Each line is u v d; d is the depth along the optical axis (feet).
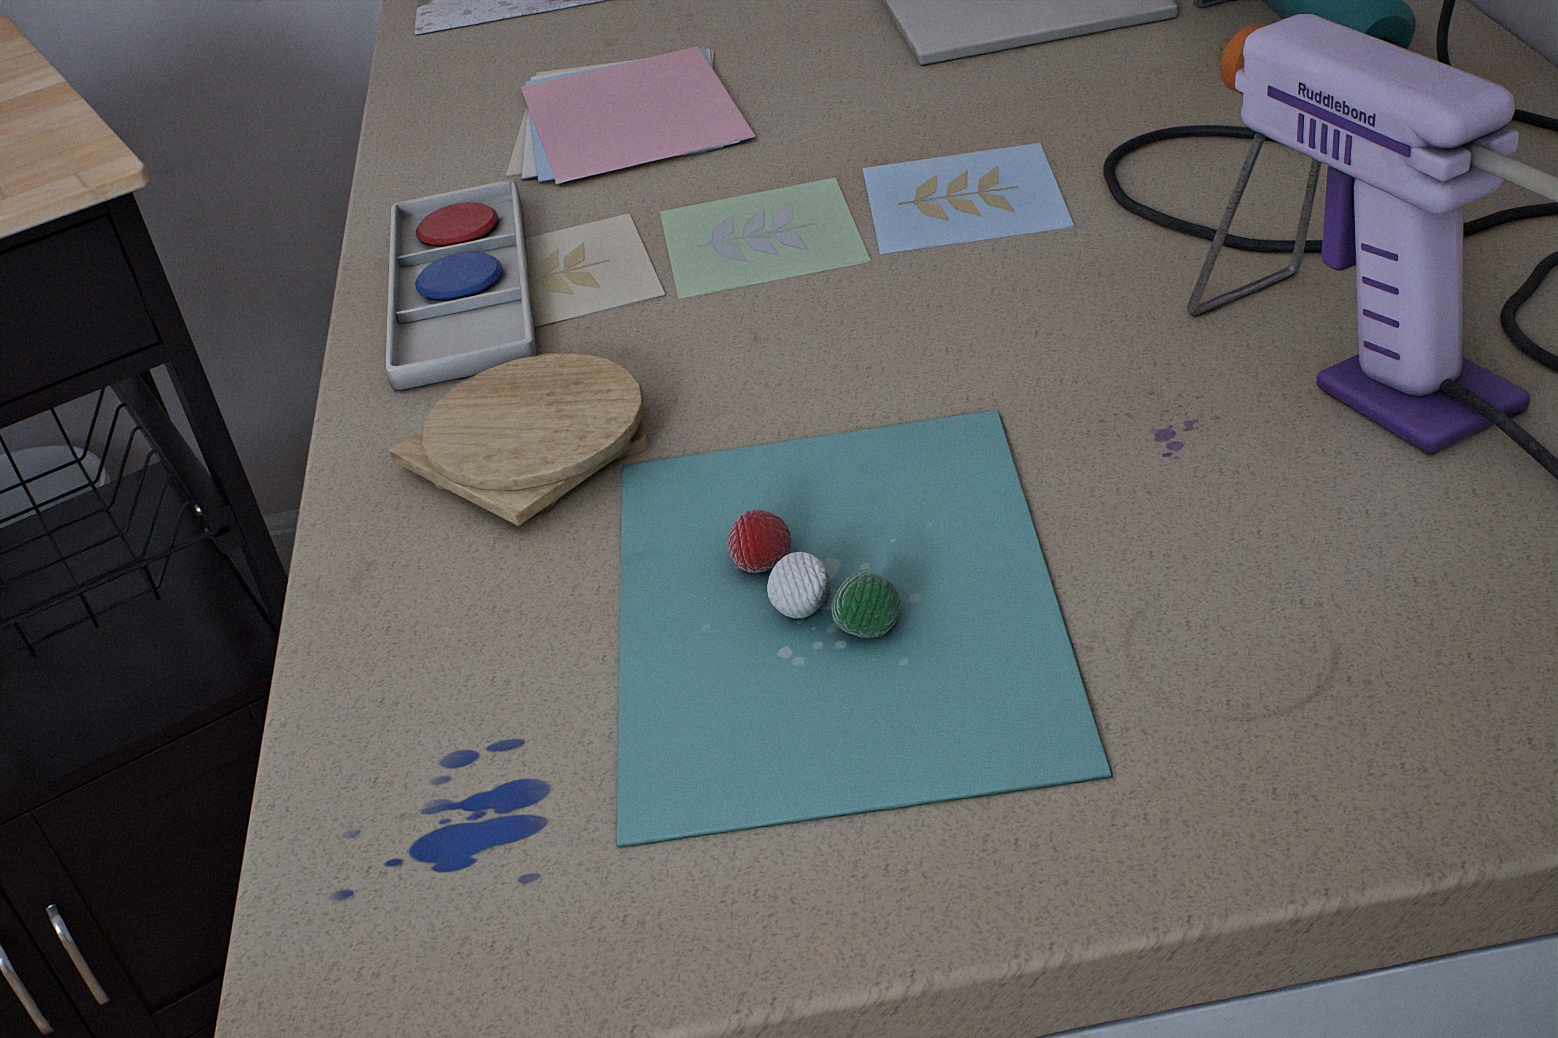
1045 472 2.062
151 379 4.880
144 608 4.572
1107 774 1.648
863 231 2.622
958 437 2.135
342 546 2.135
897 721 1.744
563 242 2.721
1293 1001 1.574
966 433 2.139
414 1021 1.529
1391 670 1.717
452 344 2.485
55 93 3.887
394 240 2.724
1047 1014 1.534
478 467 2.131
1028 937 1.513
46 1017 4.368
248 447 6.762
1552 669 1.689
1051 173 2.686
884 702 1.769
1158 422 2.114
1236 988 1.550
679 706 1.806
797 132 2.946
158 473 5.110
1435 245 1.933
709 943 1.555
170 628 4.485
